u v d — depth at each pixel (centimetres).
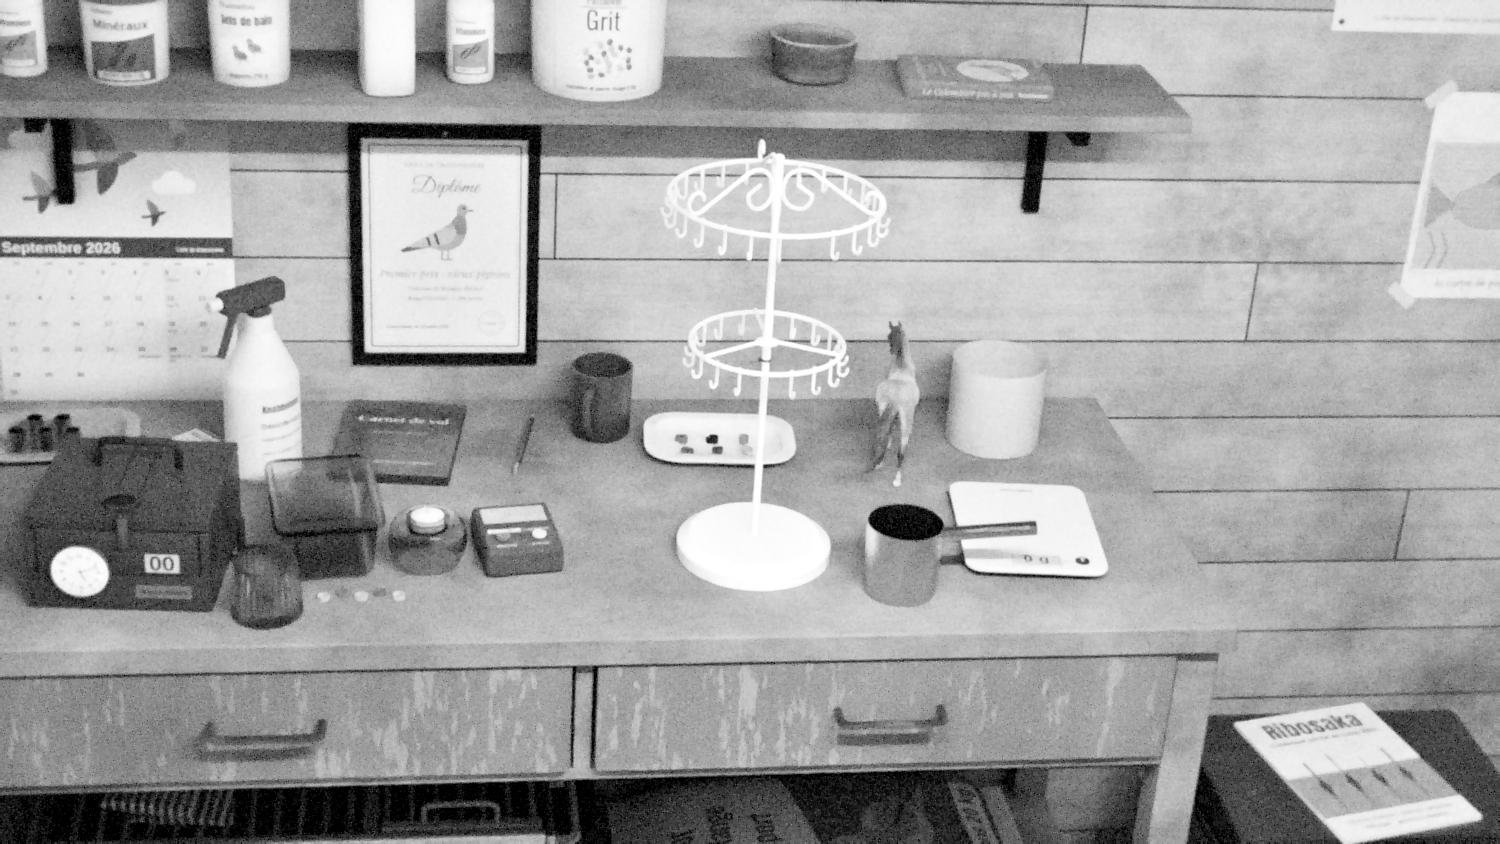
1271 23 292.3
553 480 281.2
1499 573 335.0
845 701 256.4
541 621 250.5
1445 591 335.2
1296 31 293.2
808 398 307.6
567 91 265.6
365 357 295.3
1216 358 312.9
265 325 269.8
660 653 249.5
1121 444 299.7
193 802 275.1
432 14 277.8
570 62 263.8
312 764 251.0
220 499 251.3
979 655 255.0
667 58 282.6
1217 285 308.0
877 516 260.6
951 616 256.6
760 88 273.5
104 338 290.8
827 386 307.2
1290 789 300.2
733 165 291.4
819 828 304.5
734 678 253.1
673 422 294.3
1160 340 310.6
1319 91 297.3
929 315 304.4
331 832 313.9
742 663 252.6
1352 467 323.6
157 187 282.9
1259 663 336.6
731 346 302.7
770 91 272.7
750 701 254.7
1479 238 309.8
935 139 293.4
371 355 295.3
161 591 246.6
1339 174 303.0
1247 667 336.7
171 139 280.4
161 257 286.9
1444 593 335.3
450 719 250.7
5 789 248.8
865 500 281.1
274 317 292.6
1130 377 312.5
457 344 296.7
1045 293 305.2
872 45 286.7
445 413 293.4
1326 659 337.9
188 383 295.0
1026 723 260.9
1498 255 311.3
